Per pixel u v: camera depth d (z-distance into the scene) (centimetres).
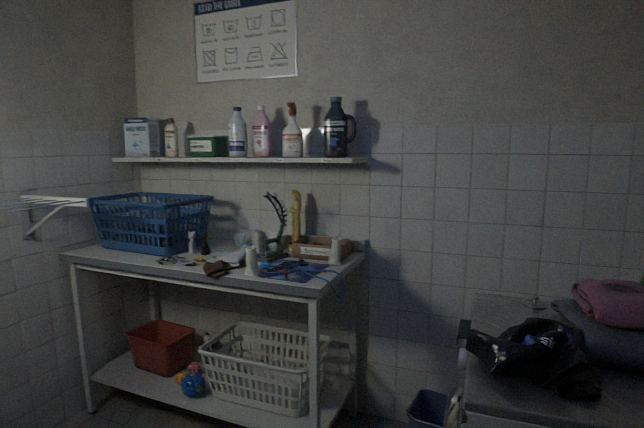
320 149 208.8
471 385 75.9
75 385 218.7
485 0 171.6
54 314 206.0
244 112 222.7
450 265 193.1
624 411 66.6
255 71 216.1
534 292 180.9
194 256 197.3
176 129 222.1
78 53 210.7
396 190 197.5
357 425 211.8
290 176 217.3
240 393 190.8
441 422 195.0
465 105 181.0
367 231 205.9
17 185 185.7
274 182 221.5
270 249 206.3
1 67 176.1
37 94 192.2
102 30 223.1
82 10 210.7
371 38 191.9
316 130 208.1
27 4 184.2
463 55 178.2
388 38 189.0
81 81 213.6
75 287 207.2
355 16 193.1
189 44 229.5
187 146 239.2
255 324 221.9
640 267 162.8
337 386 208.5
